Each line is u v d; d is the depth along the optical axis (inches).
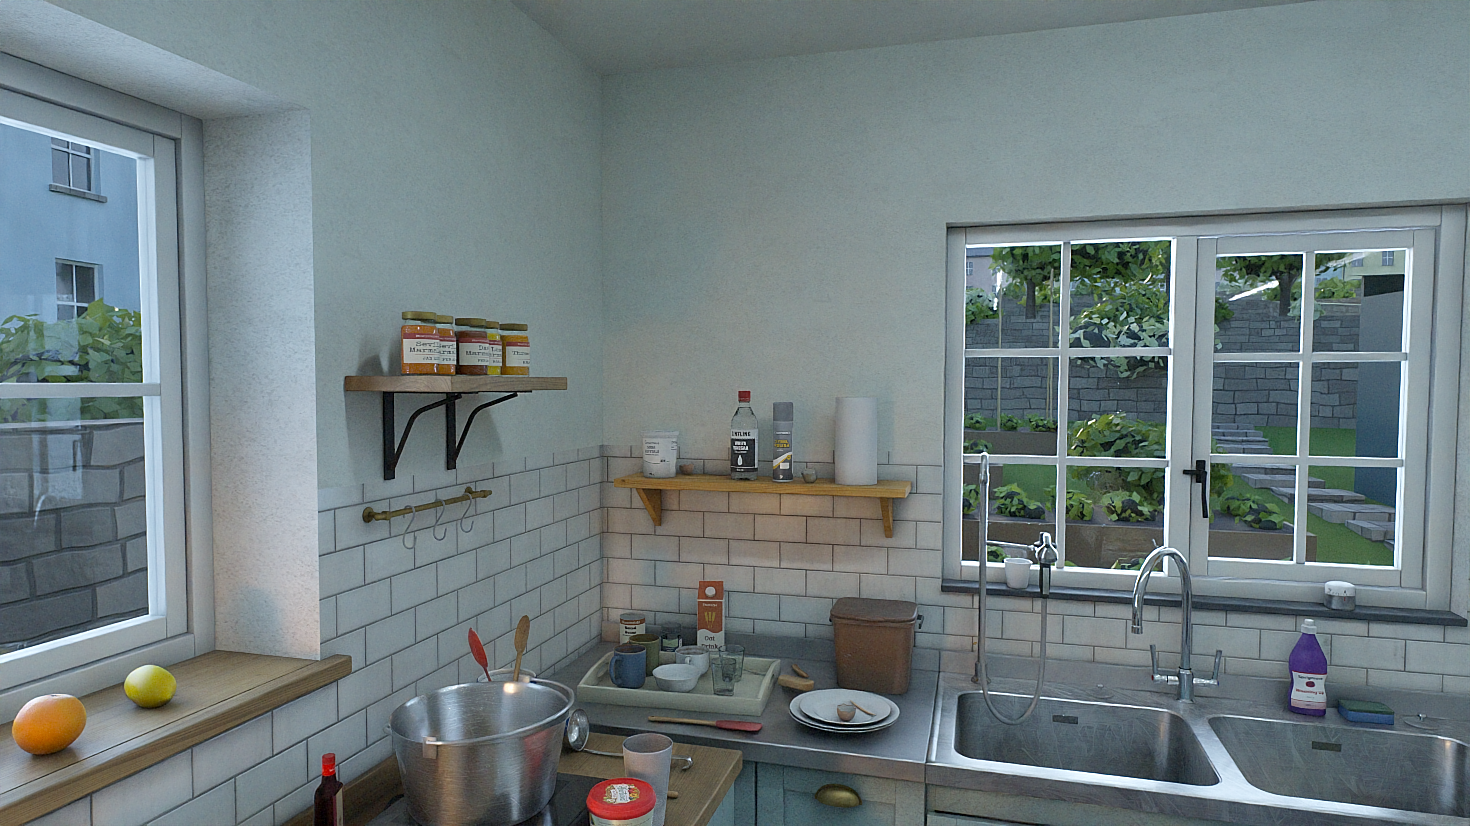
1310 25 84.54
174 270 60.72
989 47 92.56
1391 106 83.03
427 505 70.06
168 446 60.47
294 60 58.38
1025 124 91.91
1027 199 92.16
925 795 75.19
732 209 100.93
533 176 89.31
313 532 61.16
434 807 56.22
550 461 93.74
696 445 103.34
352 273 63.98
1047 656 93.55
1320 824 65.52
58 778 43.23
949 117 93.96
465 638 78.76
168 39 49.44
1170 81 88.02
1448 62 81.68
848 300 97.73
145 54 49.90
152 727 49.53
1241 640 88.41
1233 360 90.90
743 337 101.22
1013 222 94.58
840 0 84.06
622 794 57.97
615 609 107.09
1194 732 79.92
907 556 97.15
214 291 62.61
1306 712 84.07
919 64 94.58
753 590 102.18
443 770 55.43
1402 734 80.18
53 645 53.77
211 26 52.15
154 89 55.88
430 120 72.67
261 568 62.52
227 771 54.06
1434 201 83.59
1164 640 90.35
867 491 90.19
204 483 62.74
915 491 96.61
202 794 52.35
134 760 46.59
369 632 66.36
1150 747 85.89
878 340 97.01
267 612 62.54
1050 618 93.31
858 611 90.44
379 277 66.83
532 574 90.36
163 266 59.91
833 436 98.84
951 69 93.70
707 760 73.55
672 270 103.24
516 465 86.90
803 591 100.55
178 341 61.10
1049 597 92.79
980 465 90.22
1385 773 80.55
